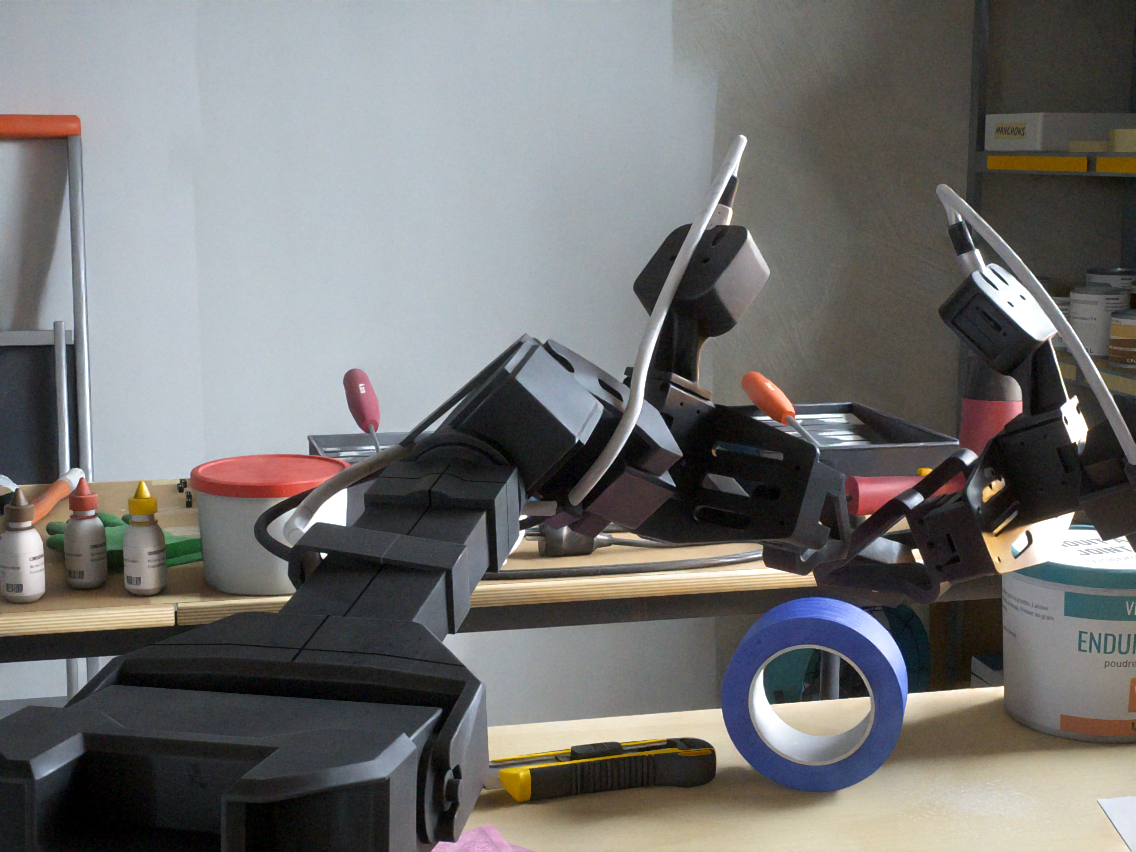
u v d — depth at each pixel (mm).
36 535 1444
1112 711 1165
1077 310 2940
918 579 810
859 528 822
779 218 3231
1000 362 789
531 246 3123
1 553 1436
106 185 2925
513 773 1056
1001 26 3276
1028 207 3353
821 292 3276
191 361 3009
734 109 3174
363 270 3056
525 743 1170
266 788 334
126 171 2929
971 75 3224
